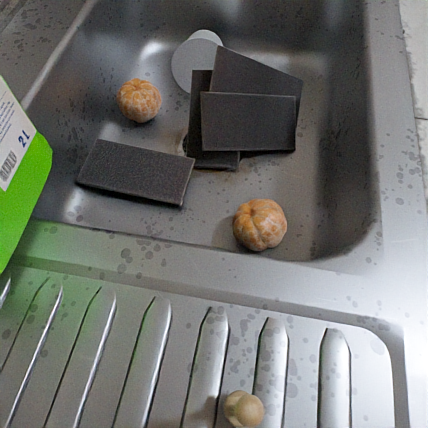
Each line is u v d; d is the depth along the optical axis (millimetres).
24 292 275
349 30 513
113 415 233
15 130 264
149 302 271
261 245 402
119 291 275
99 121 527
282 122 511
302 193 485
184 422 229
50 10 462
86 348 251
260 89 508
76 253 288
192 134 509
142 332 257
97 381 243
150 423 231
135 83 518
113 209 474
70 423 228
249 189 492
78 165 485
